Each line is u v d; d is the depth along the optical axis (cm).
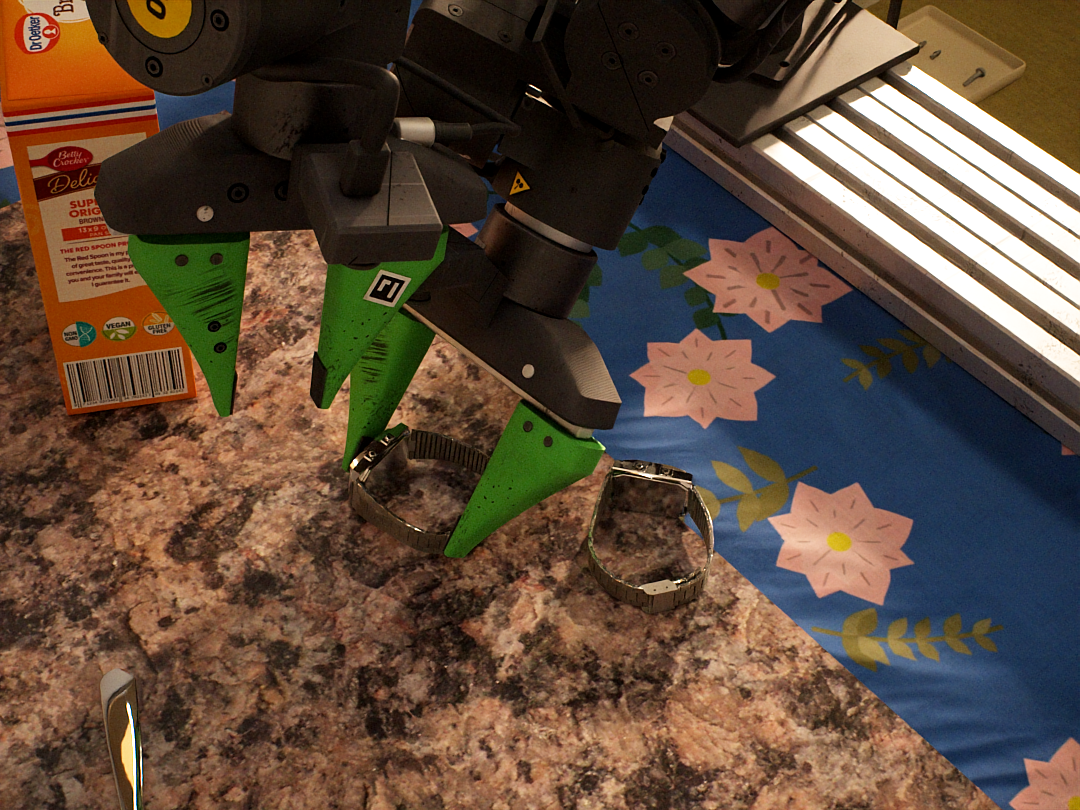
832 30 103.4
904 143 97.8
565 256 78.2
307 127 61.9
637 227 98.7
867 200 95.6
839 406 90.2
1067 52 235.2
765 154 96.8
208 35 53.9
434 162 65.6
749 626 80.8
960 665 80.0
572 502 85.3
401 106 76.8
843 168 96.3
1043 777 76.3
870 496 86.4
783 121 98.2
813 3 104.2
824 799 75.0
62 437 87.0
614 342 92.7
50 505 84.2
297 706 77.3
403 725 76.8
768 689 78.6
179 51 54.6
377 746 76.1
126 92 75.7
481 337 79.5
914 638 80.9
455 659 79.1
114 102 75.9
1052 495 86.8
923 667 79.9
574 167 76.6
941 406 90.4
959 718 78.1
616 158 76.6
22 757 75.2
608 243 78.6
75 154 77.3
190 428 87.6
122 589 81.1
